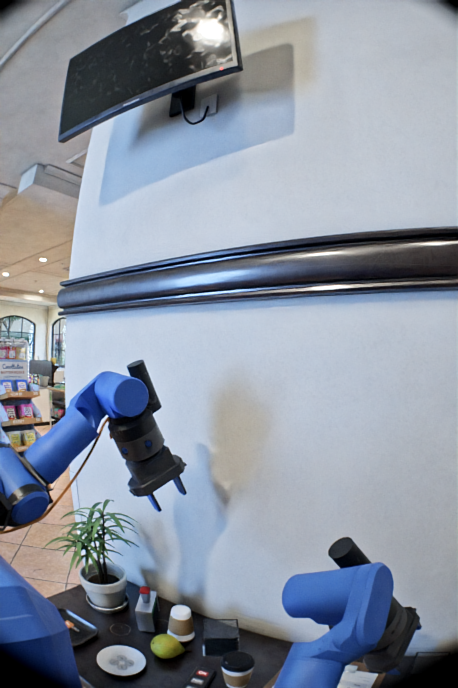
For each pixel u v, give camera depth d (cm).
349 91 62.4
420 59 53.1
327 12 64.5
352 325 61.5
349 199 62.6
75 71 78.1
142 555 83.7
